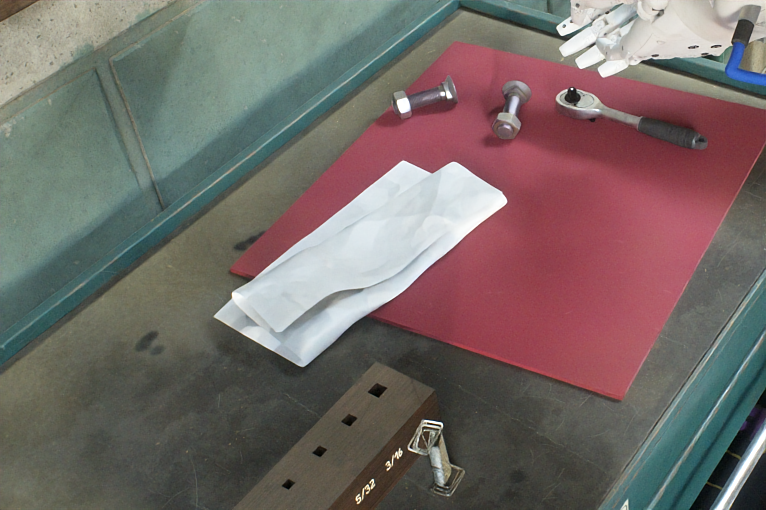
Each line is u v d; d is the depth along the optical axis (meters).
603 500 0.741
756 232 0.927
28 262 0.934
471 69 1.120
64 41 0.902
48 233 0.942
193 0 1.006
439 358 0.839
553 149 1.016
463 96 1.085
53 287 0.963
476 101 1.078
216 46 1.038
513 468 0.761
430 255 0.902
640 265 0.898
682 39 0.828
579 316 0.859
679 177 0.978
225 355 0.851
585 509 0.734
